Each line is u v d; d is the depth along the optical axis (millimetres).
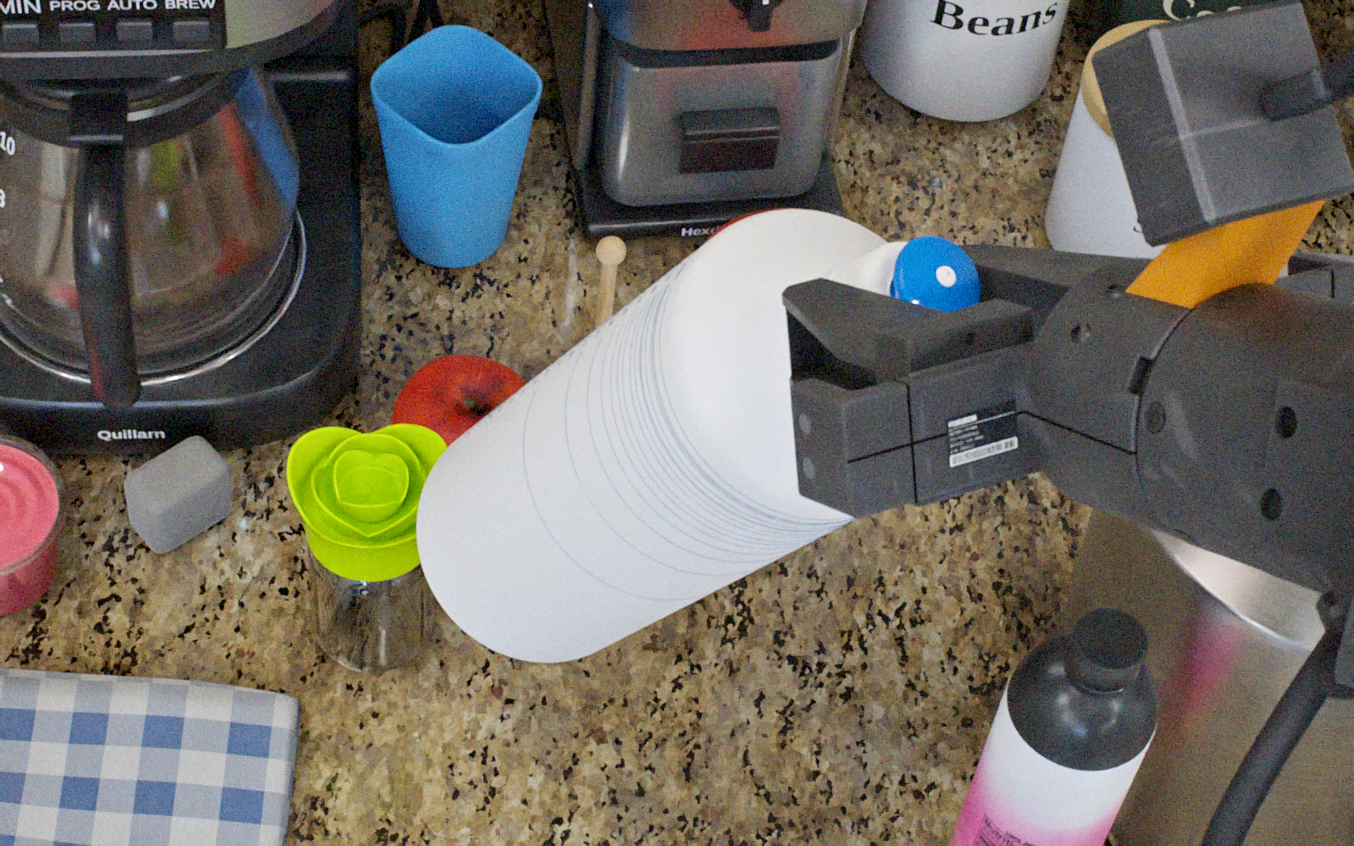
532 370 1168
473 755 1047
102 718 1024
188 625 1074
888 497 548
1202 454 512
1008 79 1257
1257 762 479
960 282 628
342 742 1046
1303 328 506
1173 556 892
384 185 1227
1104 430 539
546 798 1038
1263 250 529
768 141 1157
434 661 1073
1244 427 502
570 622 796
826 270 661
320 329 1117
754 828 1037
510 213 1223
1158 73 509
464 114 1190
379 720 1054
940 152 1268
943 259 628
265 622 1077
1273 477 484
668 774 1049
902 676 1085
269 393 1096
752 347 658
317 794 1031
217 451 1128
